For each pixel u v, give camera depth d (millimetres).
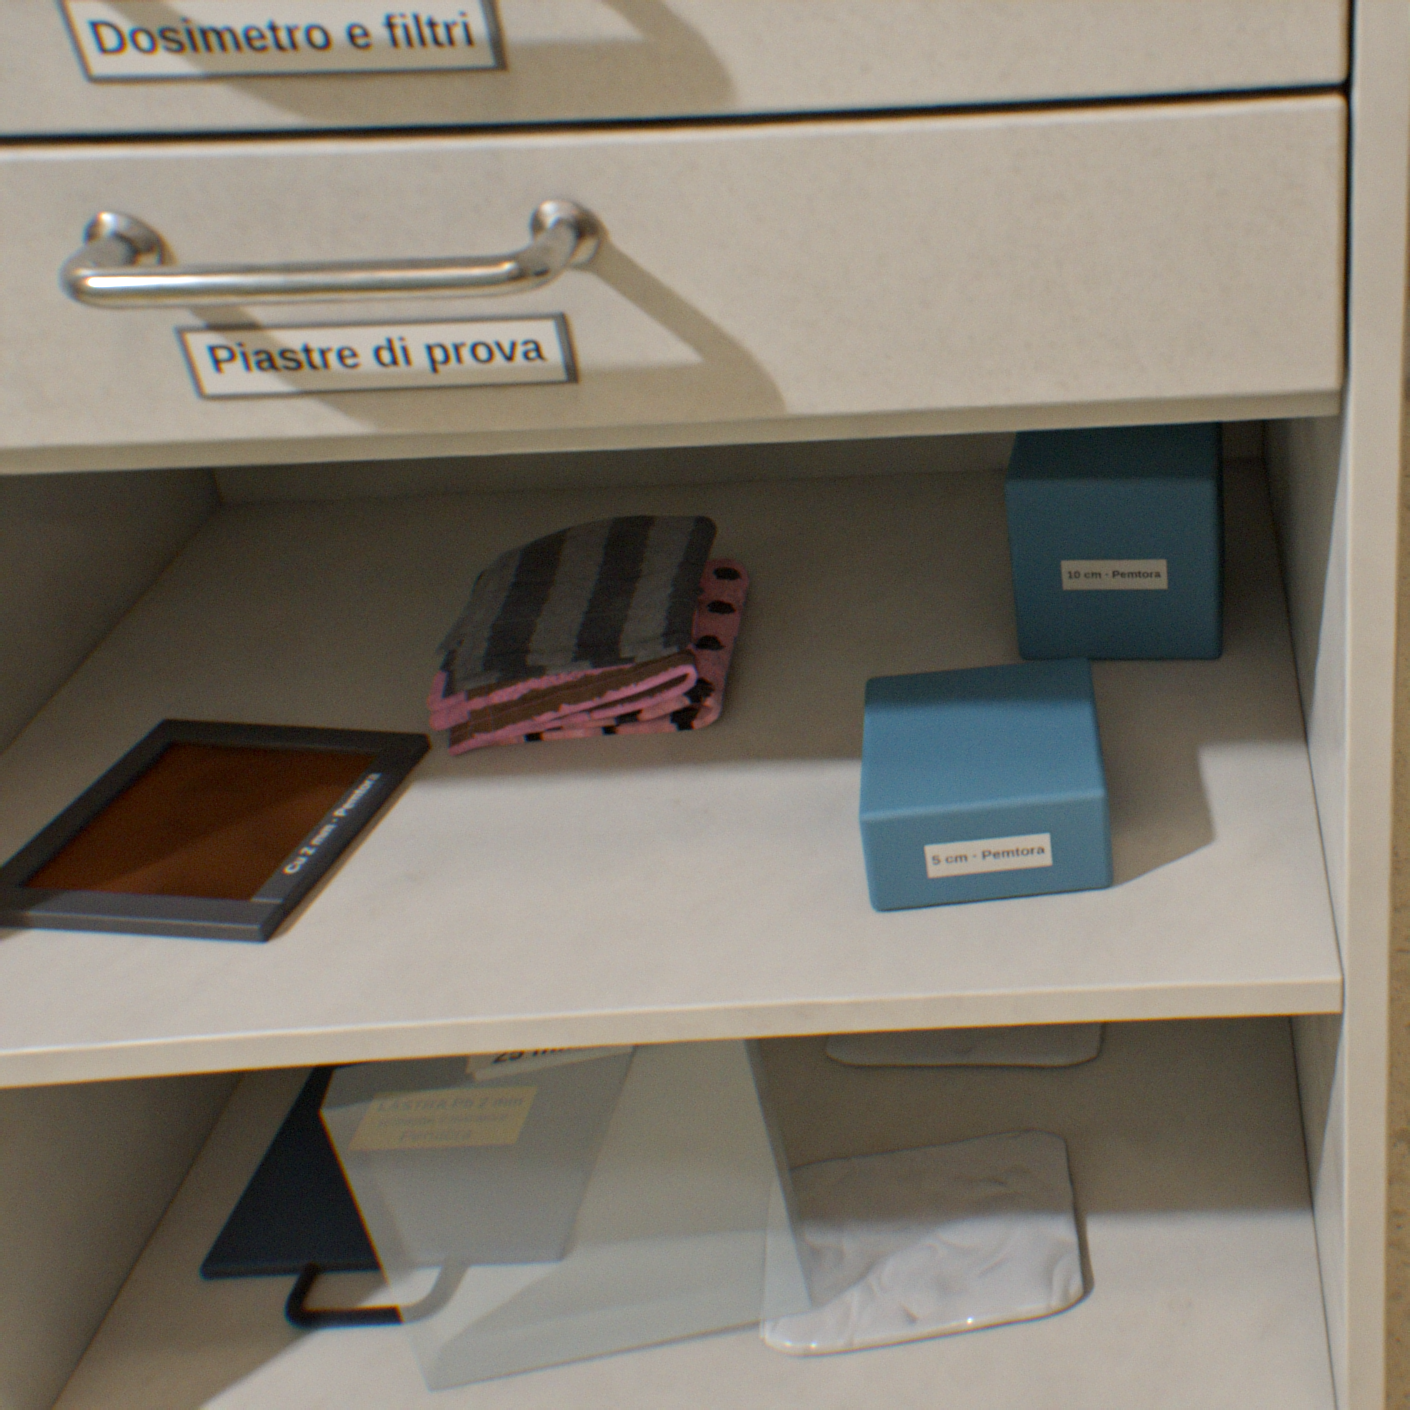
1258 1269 955
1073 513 878
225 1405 935
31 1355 929
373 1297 979
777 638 954
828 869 796
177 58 550
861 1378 917
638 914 779
